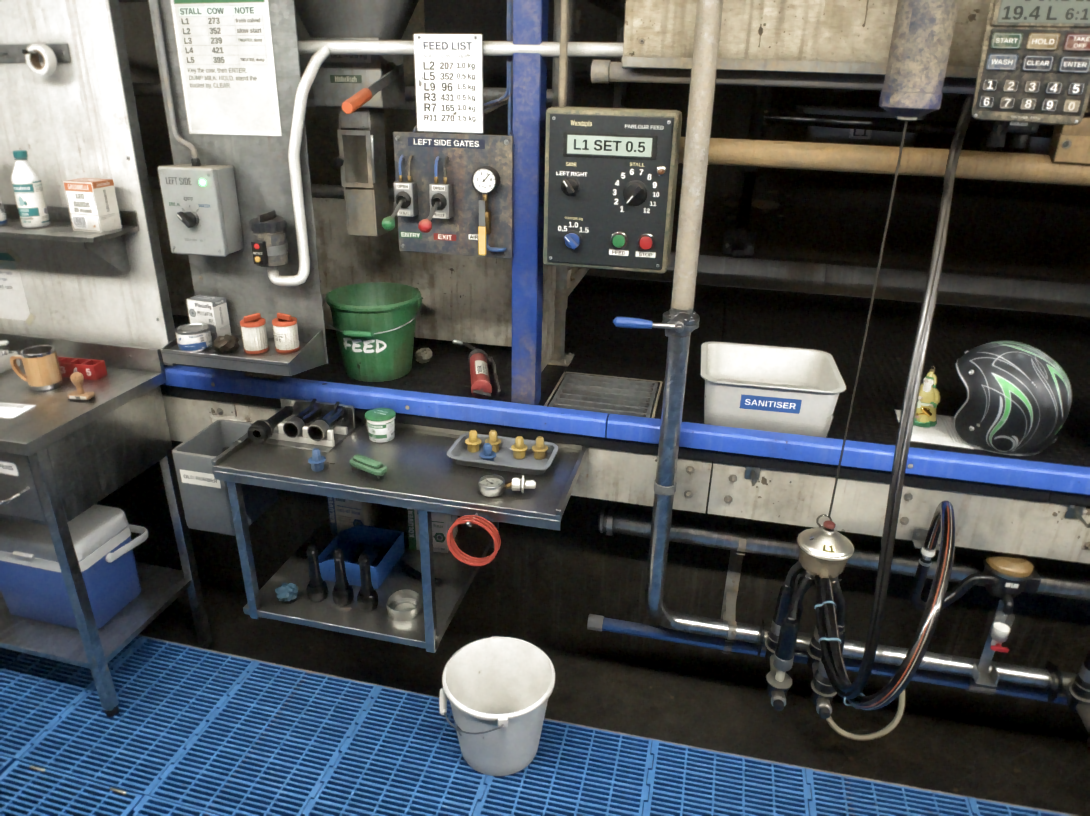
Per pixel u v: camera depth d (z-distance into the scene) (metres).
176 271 2.684
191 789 1.957
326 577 2.222
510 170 1.853
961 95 2.925
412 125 3.776
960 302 3.206
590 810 1.924
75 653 2.128
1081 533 1.801
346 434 2.068
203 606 2.528
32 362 2.024
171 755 2.056
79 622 2.023
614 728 2.323
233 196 1.966
